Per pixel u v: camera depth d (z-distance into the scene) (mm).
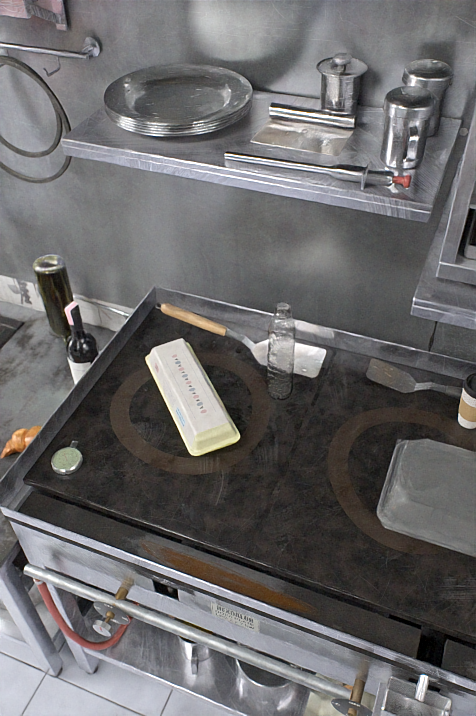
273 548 1132
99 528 1199
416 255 1352
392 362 1453
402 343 1518
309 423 1331
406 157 969
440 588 1076
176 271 1635
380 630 1058
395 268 1391
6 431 1591
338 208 1347
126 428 1329
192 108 1135
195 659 1495
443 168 1015
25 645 1668
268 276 1535
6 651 1811
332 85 1103
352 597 1073
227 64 1231
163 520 1176
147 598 1244
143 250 1629
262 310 1614
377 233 1352
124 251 1656
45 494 1311
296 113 1125
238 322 1555
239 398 1383
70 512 1225
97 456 1280
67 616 1502
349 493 1209
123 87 1170
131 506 1198
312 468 1251
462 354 1474
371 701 1510
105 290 1780
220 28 1191
